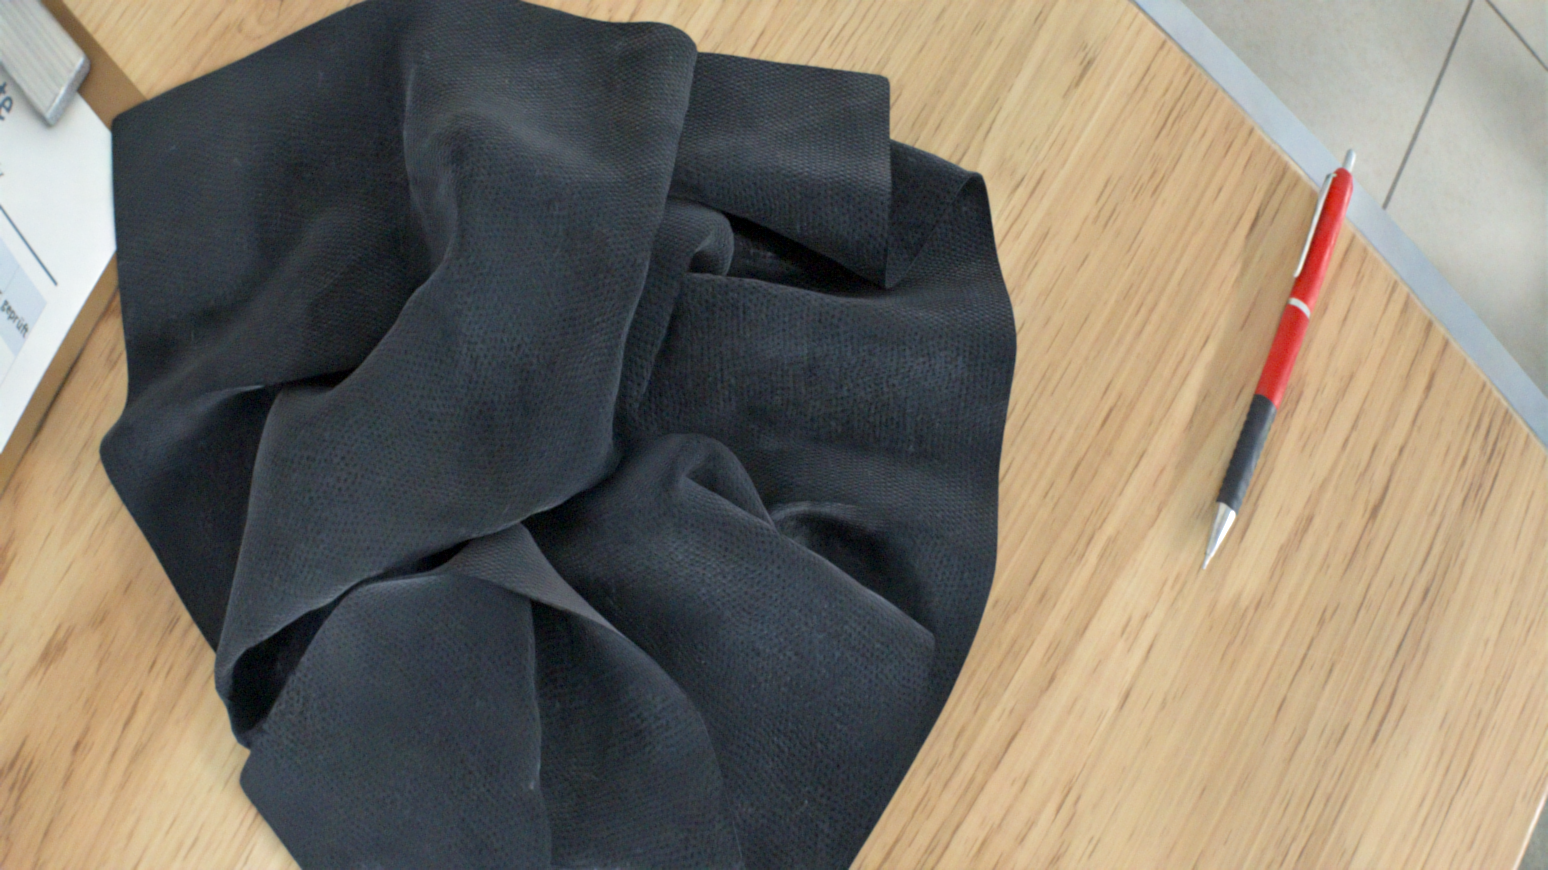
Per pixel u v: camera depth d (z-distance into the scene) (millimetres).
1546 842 1135
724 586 400
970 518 428
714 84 463
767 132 450
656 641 415
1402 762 423
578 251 417
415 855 398
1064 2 479
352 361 427
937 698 425
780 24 475
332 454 398
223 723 421
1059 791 421
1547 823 1139
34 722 418
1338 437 446
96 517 434
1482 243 1263
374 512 396
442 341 416
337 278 440
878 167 442
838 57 472
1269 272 458
